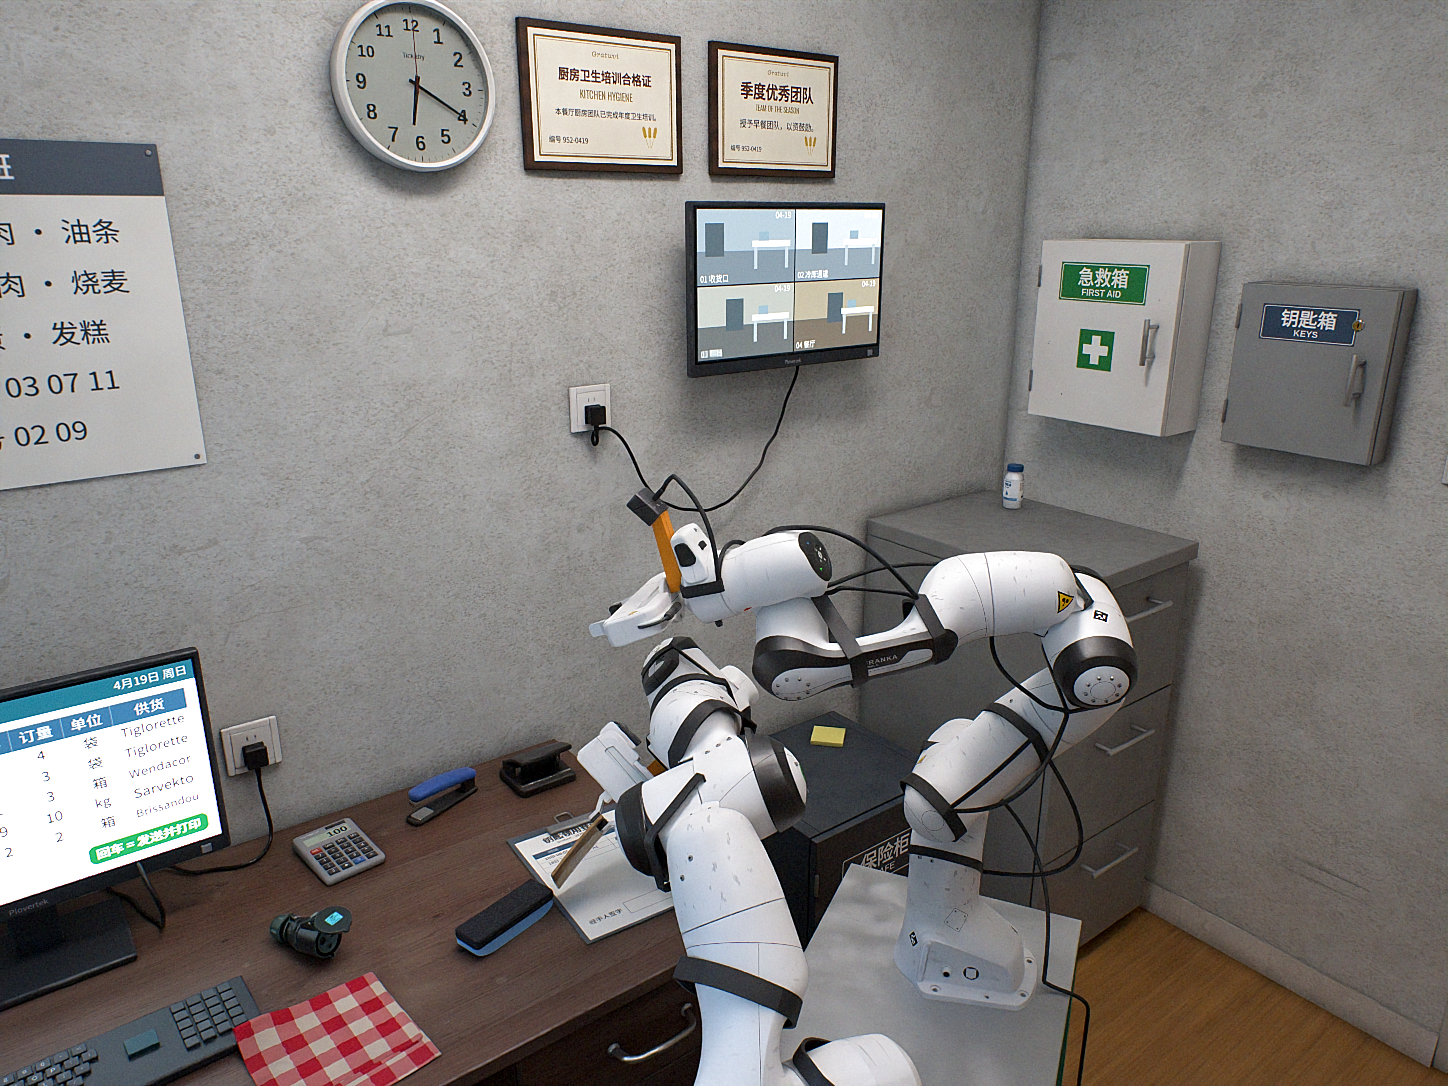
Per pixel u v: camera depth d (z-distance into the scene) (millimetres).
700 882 996
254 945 1505
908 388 2516
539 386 1901
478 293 1786
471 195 1737
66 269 1411
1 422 1408
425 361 1757
